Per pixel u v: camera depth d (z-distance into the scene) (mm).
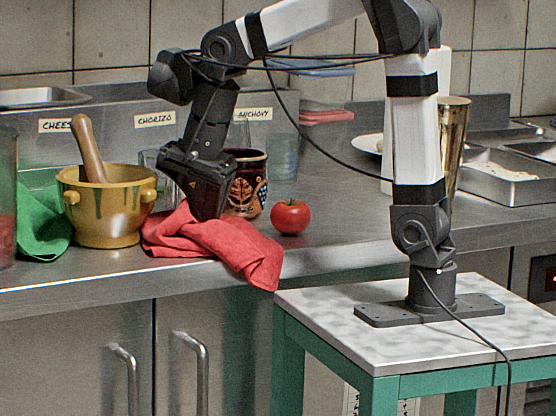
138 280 1801
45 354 1795
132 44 2447
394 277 2069
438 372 1687
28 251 1855
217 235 1853
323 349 1775
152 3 2442
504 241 2125
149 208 1888
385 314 1791
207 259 1856
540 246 2212
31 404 1807
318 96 2695
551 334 1775
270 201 2171
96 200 1837
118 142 2242
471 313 1820
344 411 2098
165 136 2285
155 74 1851
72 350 1815
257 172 2030
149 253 1873
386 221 2083
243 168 2018
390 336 1742
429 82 1720
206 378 1883
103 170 1914
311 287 1992
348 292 1907
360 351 1686
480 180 2243
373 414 1666
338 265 1968
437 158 1763
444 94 2189
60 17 2356
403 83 1722
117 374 1864
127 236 1894
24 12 2317
